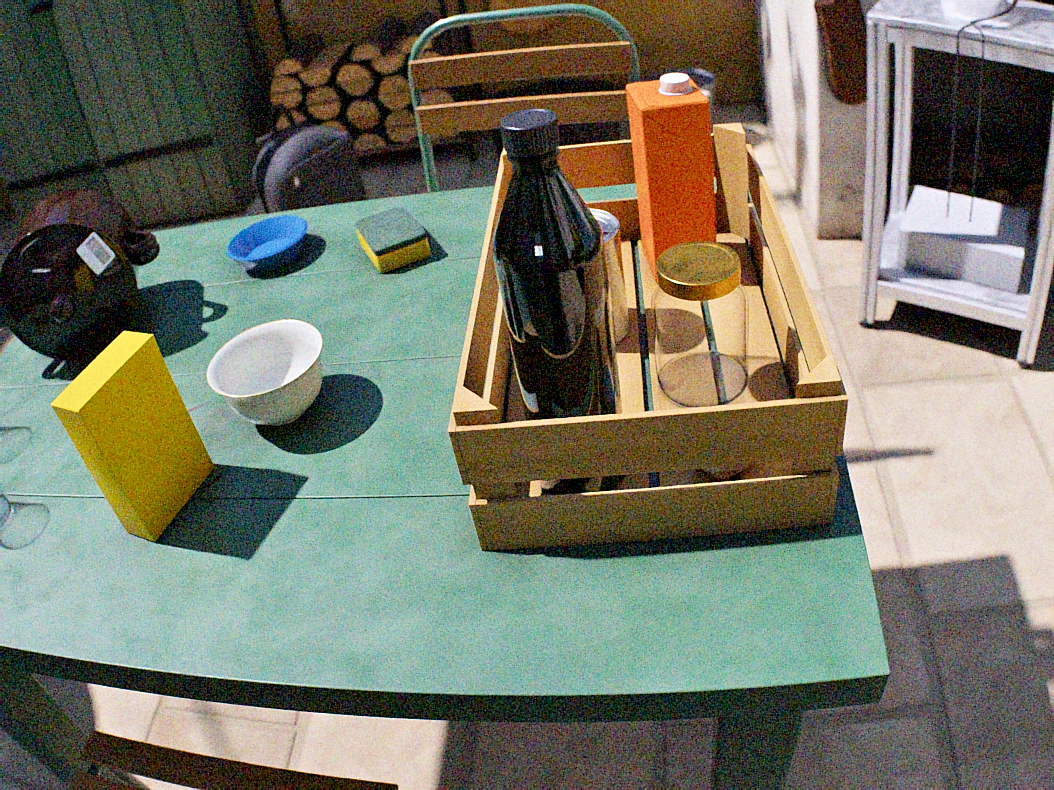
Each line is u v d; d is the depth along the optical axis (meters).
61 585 0.659
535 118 0.502
